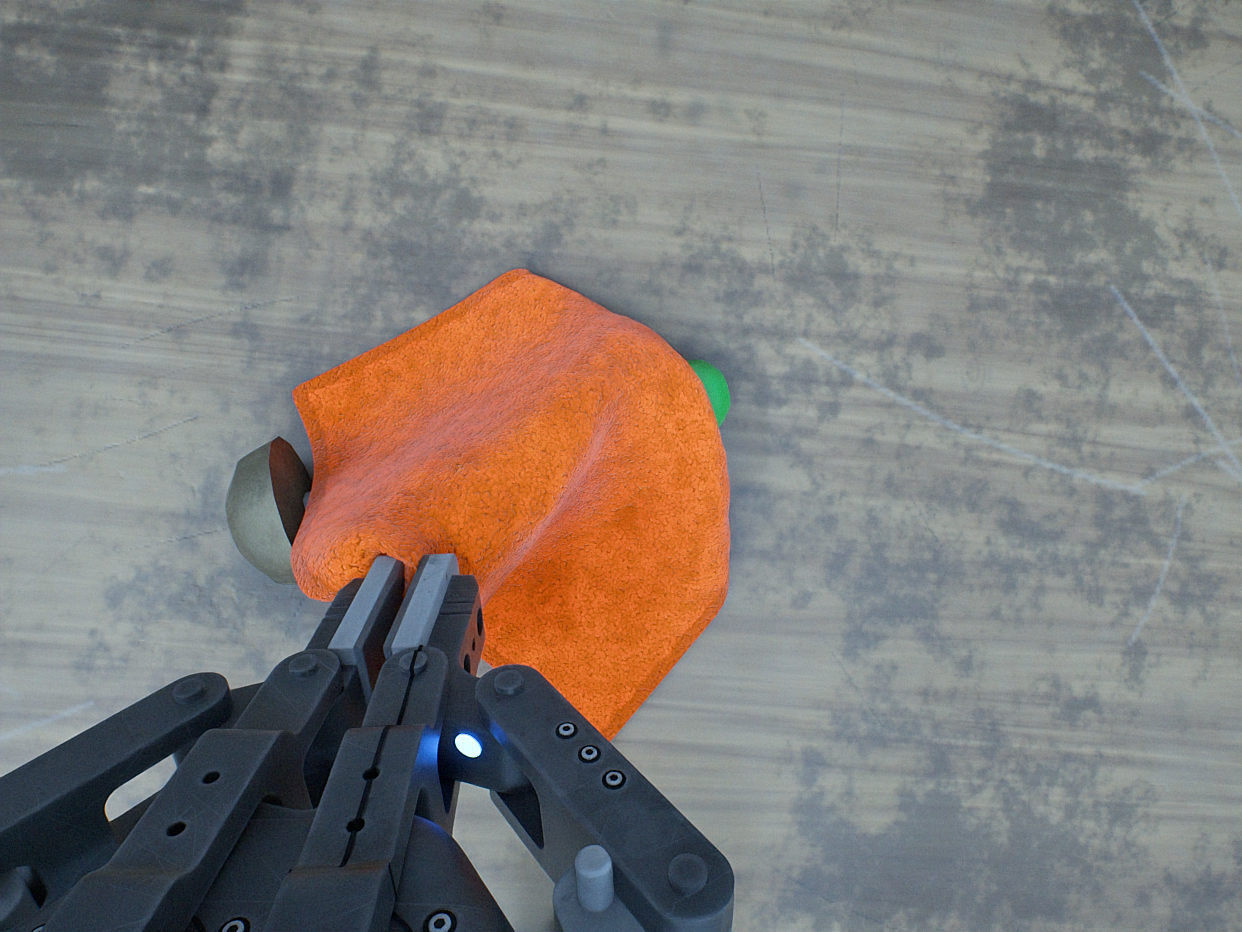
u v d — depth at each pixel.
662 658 0.272
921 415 0.284
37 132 0.265
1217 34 0.297
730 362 0.280
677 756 0.274
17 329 0.262
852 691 0.279
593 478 0.246
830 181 0.284
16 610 0.260
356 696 0.150
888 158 0.286
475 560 0.196
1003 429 0.286
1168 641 0.288
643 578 0.268
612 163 0.279
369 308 0.271
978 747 0.282
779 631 0.278
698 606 0.270
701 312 0.279
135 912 0.091
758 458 0.279
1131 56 0.294
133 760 0.125
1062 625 0.285
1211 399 0.292
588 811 0.112
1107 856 0.284
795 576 0.279
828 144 0.285
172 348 0.266
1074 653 0.285
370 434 0.256
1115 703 0.286
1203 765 0.288
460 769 0.140
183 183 0.268
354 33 0.274
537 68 0.278
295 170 0.271
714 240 0.280
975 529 0.284
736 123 0.282
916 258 0.286
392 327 0.271
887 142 0.286
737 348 0.280
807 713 0.278
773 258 0.282
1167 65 0.295
